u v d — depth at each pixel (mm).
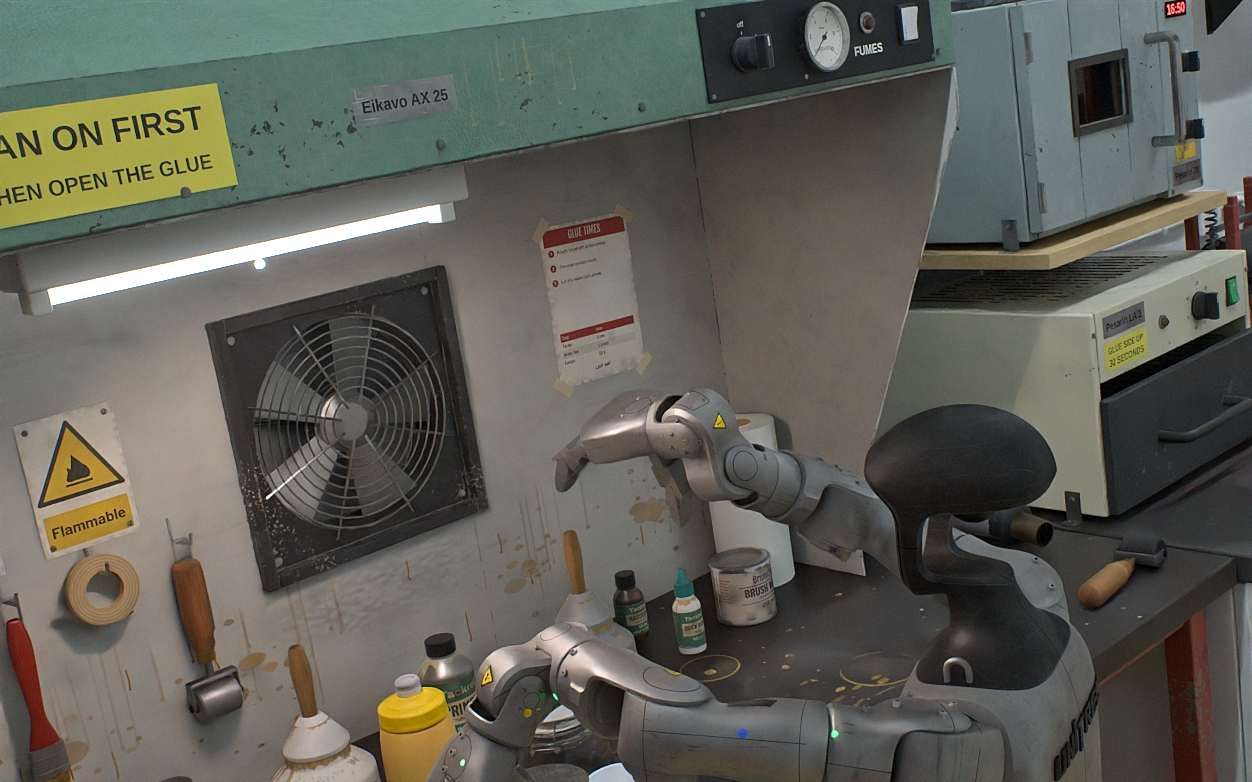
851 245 1824
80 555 1468
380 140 1158
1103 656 1630
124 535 1497
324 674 1662
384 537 1685
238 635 1588
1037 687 1073
